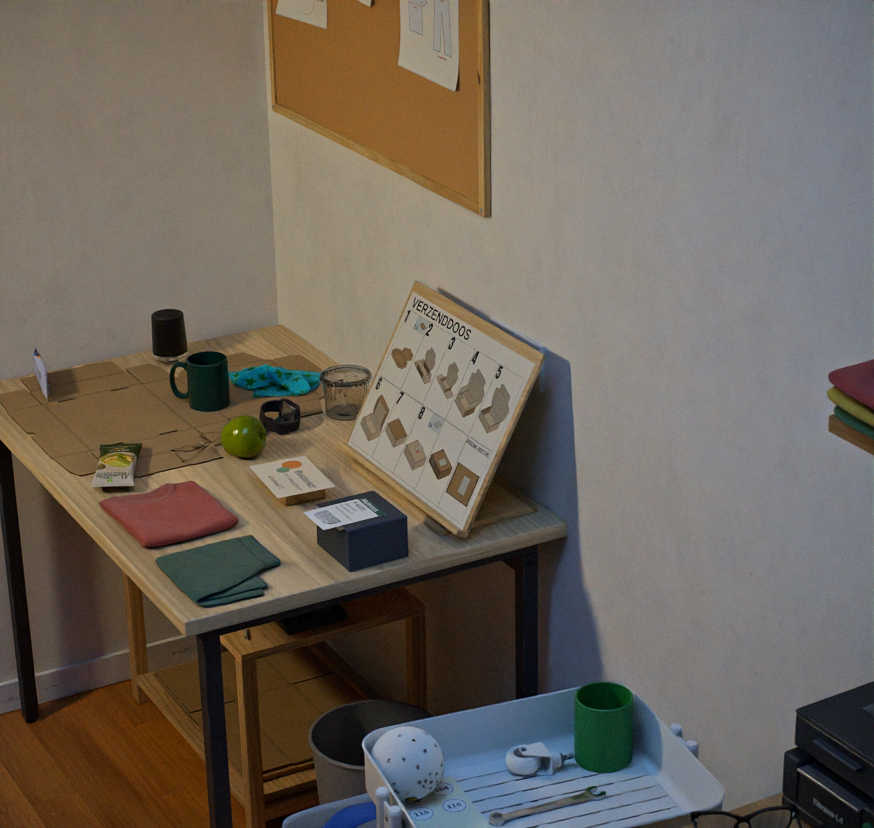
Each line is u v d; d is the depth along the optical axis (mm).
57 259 4250
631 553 3445
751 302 3012
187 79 4259
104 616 4575
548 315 3525
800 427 2969
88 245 4272
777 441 3025
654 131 3139
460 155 3660
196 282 4419
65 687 4572
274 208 4441
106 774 4293
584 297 3412
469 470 3552
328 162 4161
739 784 3298
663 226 3170
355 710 3990
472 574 3971
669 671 3415
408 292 3967
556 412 3568
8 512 4292
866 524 2881
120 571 4558
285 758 4166
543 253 3498
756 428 3064
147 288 4368
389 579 3461
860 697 2675
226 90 4308
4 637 4473
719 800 2758
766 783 3230
